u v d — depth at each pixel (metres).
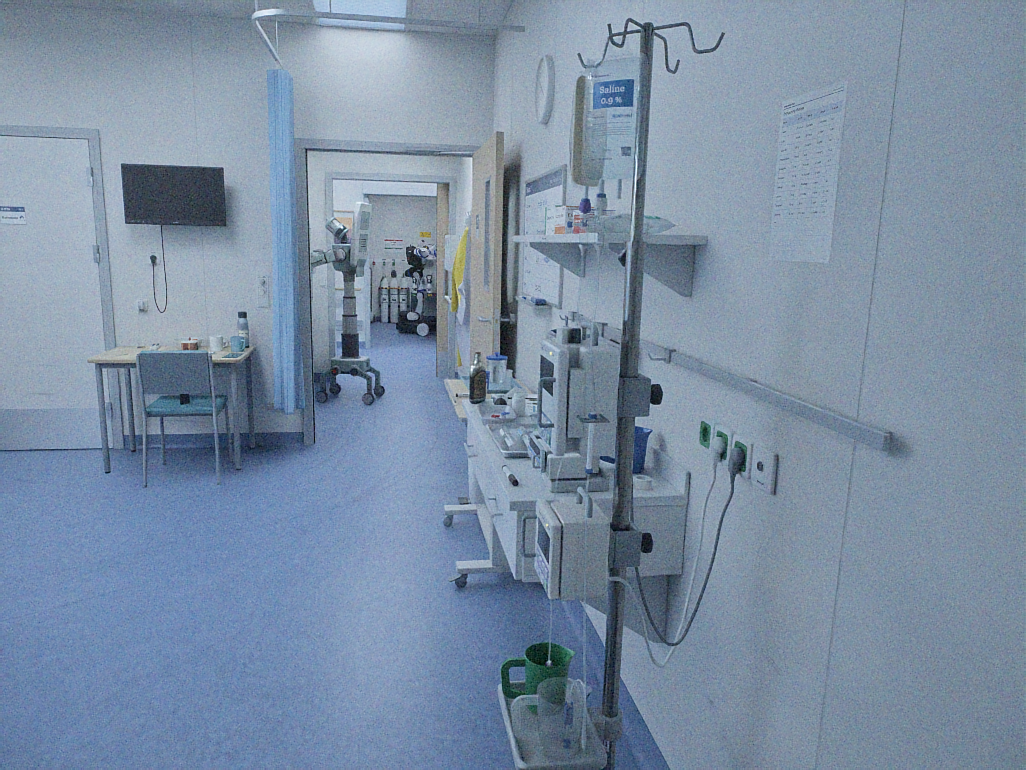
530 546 1.832
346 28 4.958
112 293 5.046
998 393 0.916
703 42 1.760
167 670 2.585
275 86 4.674
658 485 1.937
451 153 5.212
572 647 2.799
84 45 4.729
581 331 1.331
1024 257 0.876
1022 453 0.882
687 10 1.851
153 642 2.761
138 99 4.840
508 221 4.625
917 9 1.049
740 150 1.581
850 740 1.218
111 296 5.037
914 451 1.064
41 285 4.955
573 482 1.860
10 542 3.618
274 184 4.780
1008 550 0.903
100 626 2.864
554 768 1.328
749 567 1.558
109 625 2.873
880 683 1.142
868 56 1.157
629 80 1.136
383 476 4.777
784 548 1.419
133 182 4.776
